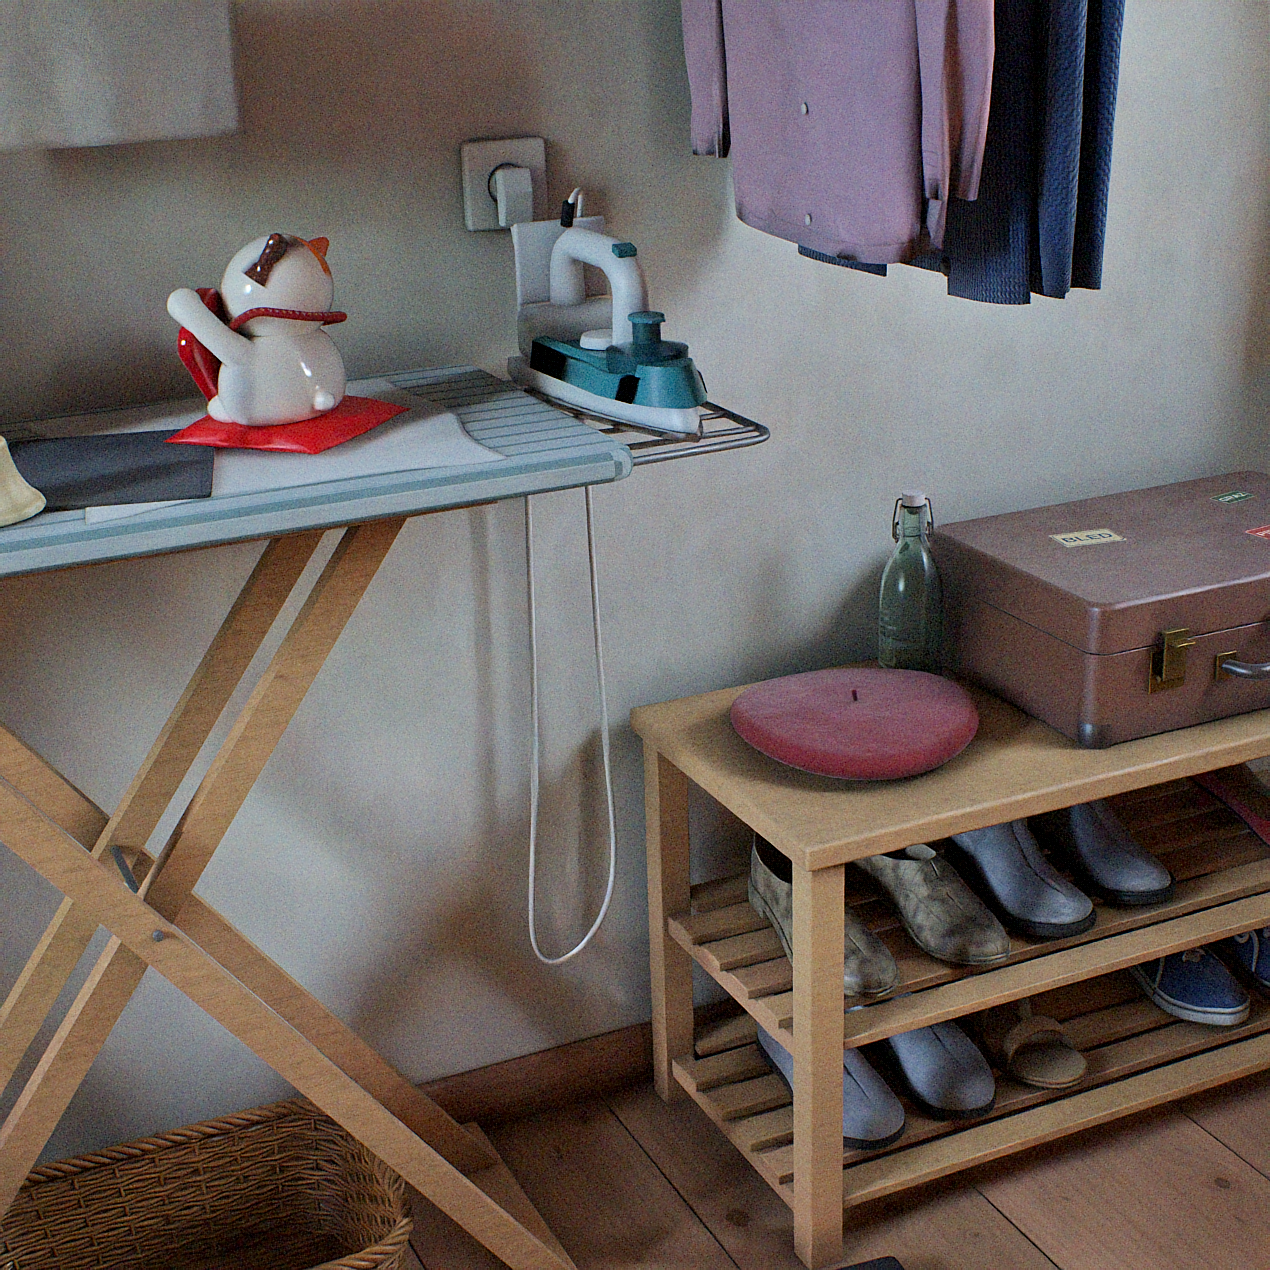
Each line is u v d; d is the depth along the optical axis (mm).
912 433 2155
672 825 2099
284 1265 1951
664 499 2048
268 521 1443
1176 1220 1993
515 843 2098
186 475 1509
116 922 1575
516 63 1838
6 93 1553
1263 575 1964
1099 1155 2100
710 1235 1993
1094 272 1584
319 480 1496
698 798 2182
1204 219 2237
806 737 1894
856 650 2213
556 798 2103
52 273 1717
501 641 2017
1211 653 1964
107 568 1818
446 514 1947
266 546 1878
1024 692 2023
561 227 1817
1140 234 2205
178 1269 1955
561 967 2173
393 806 2022
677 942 2149
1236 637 1972
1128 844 2136
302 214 1795
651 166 1927
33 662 1816
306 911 2016
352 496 1468
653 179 1933
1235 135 2219
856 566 2178
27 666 1814
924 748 1875
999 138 1594
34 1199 1885
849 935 1972
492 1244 1835
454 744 2030
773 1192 2056
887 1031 1886
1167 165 2192
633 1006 2232
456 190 1850
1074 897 2029
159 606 1851
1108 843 2129
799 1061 1875
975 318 2145
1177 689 1959
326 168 1792
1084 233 1577
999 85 1581
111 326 1753
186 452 1575
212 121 1629
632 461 1569
